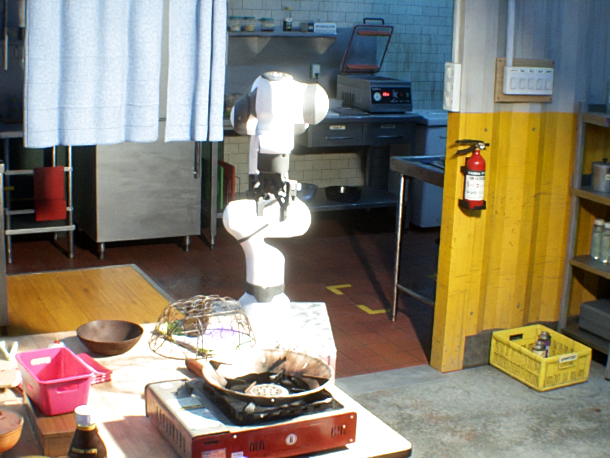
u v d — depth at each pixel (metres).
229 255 6.334
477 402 4.093
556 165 4.517
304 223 2.866
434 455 3.587
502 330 4.518
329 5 7.132
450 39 7.656
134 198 6.033
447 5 7.574
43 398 1.888
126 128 3.723
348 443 1.966
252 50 6.950
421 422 3.884
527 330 4.584
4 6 6.102
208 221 7.106
